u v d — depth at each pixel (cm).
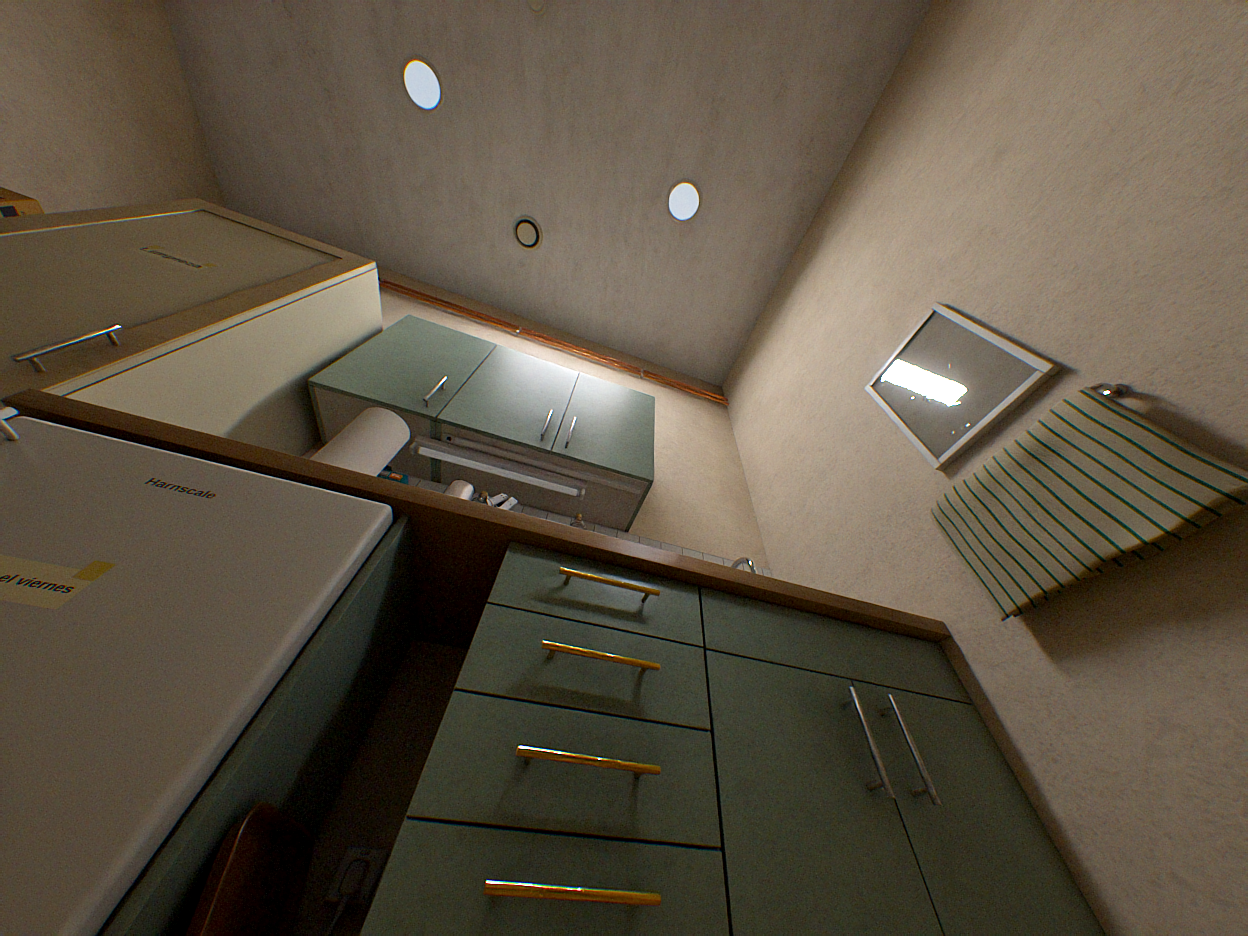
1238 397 63.9
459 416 134.3
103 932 35.1
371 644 72.7
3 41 150.6
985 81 136.1
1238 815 53.7
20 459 54.6
